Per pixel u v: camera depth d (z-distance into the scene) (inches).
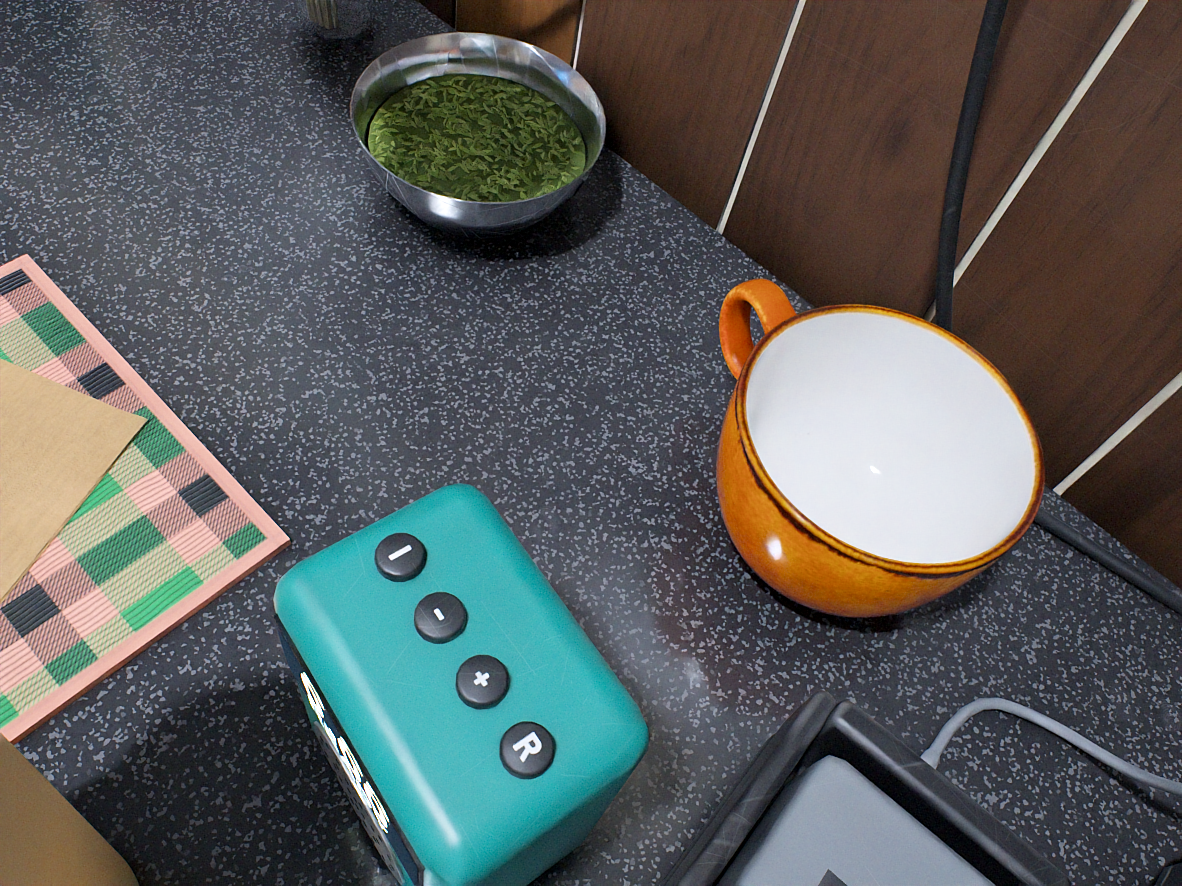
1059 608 14.86
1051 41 12.84
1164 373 14.33
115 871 9.86
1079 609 14.90
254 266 16.28
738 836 10.30
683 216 18.34
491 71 18.08
